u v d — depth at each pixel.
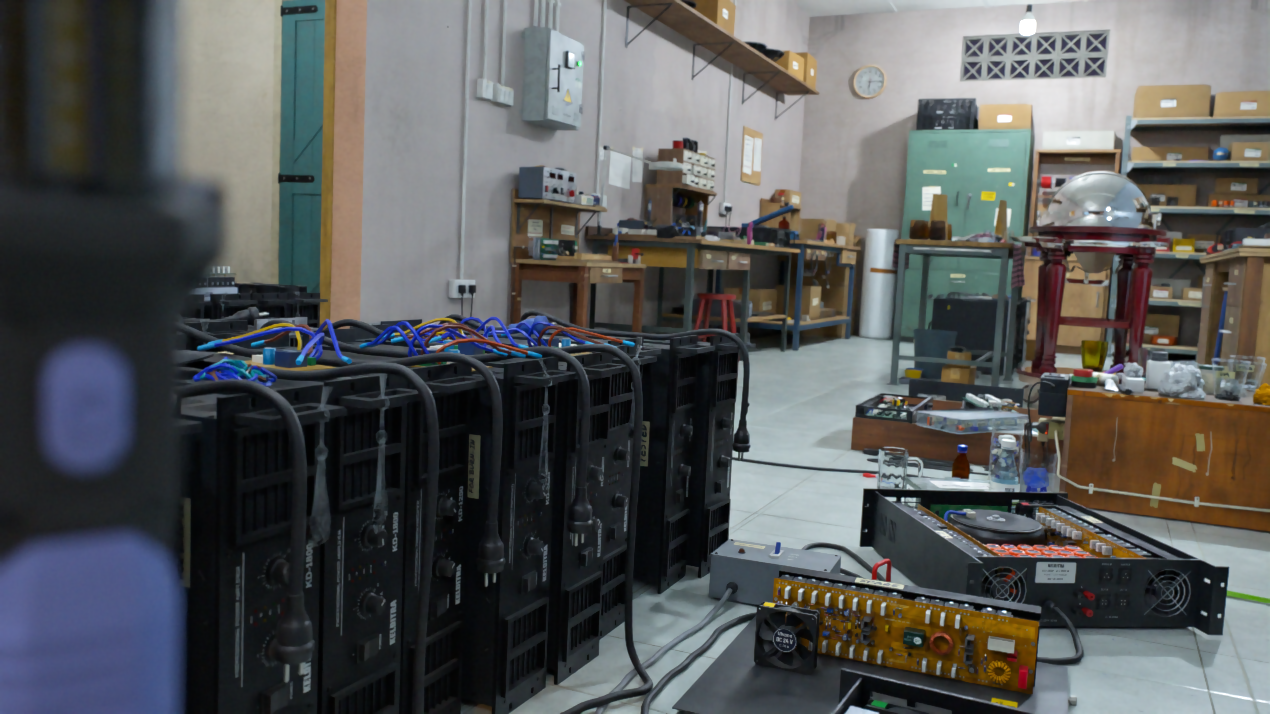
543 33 5.364
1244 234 5.587
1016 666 1.580
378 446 1.206
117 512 0.177
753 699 1.514
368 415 1.192
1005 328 6.692
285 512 1.064
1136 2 8.995
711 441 2.119
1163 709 1.581
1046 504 2.435
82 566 0.173
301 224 6.391
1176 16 8.873
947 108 9.268
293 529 0.980
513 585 1.446
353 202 4.373
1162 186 8.838
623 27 6.468
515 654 1.452
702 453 2.113
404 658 1.304
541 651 1.532
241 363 1.214
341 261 4.420
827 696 1.536
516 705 1.481
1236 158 8.374
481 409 1.411
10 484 0.167
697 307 7.156
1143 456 2.869
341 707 1.182
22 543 0.170
